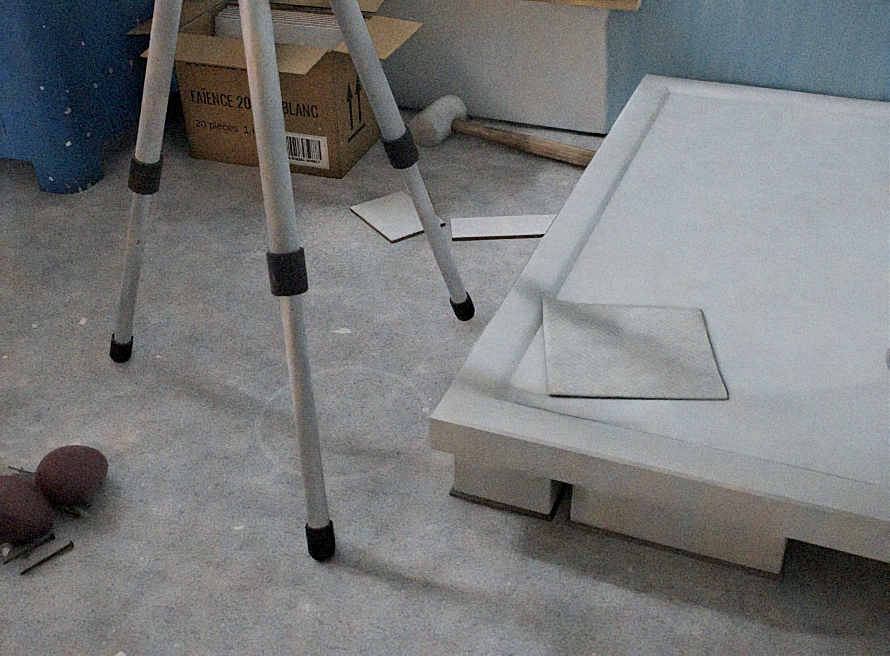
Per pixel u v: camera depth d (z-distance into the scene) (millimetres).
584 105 1724
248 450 1120
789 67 1568
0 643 917
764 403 992
